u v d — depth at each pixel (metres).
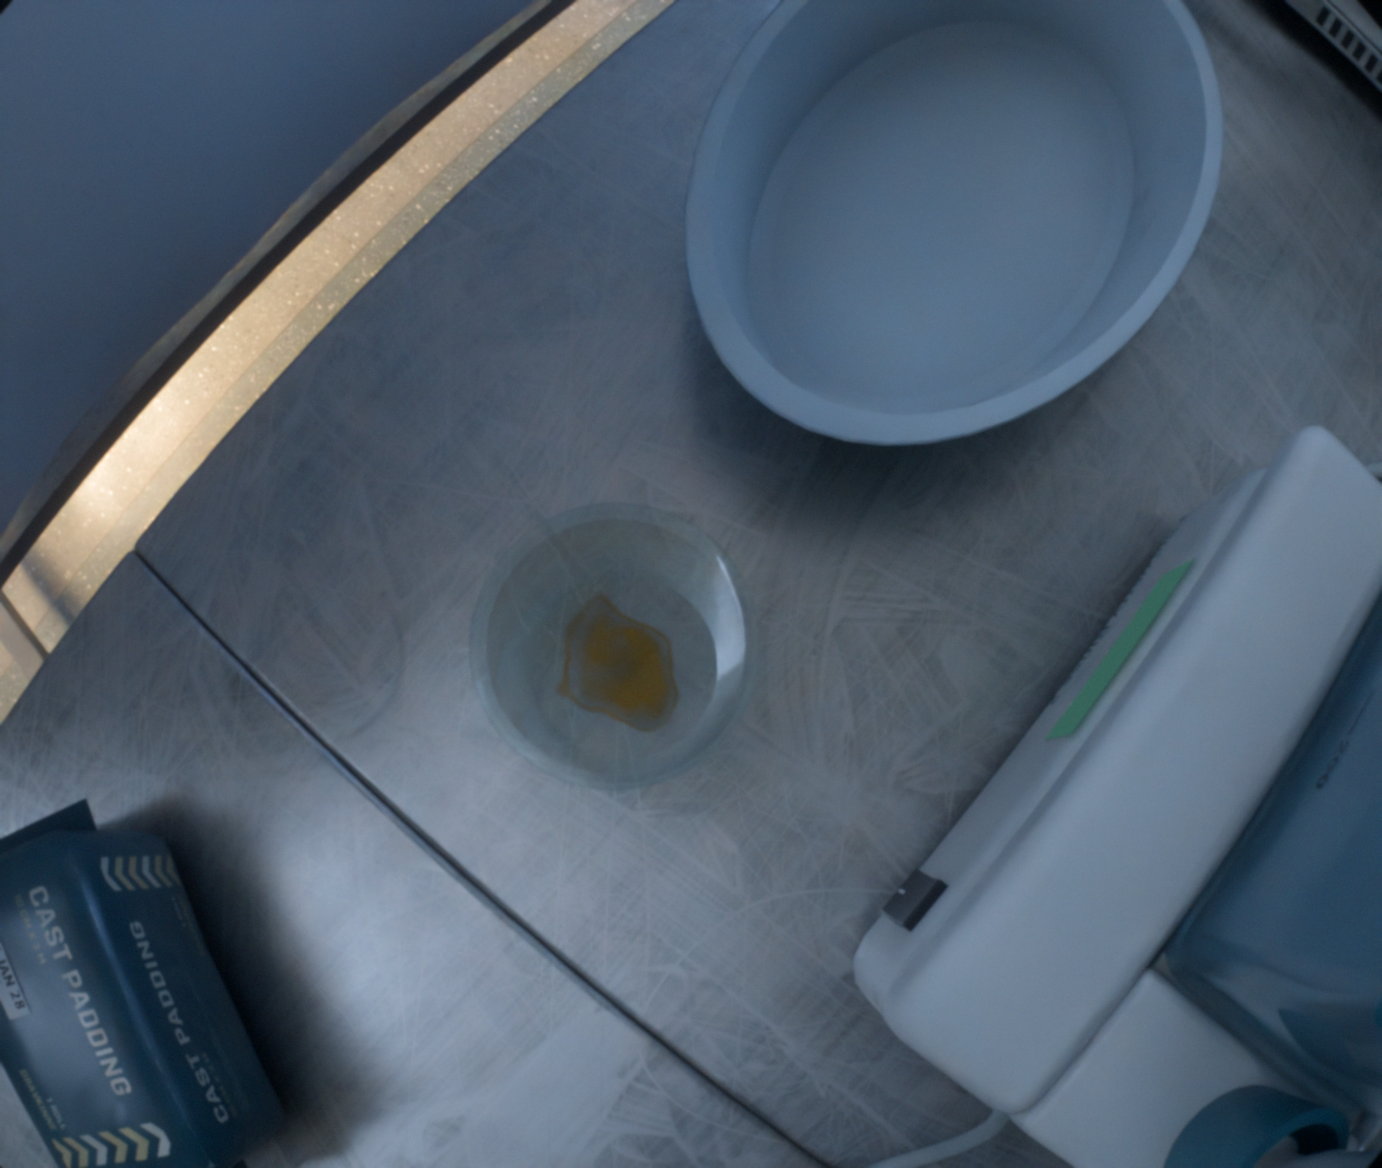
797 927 0.334
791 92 0.361
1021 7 0.383
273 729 0.345
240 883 0.336
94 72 0.296
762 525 0.358
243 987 0.329
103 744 0.344
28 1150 0.311
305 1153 0.318
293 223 0.477
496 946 0.333
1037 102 0.386
